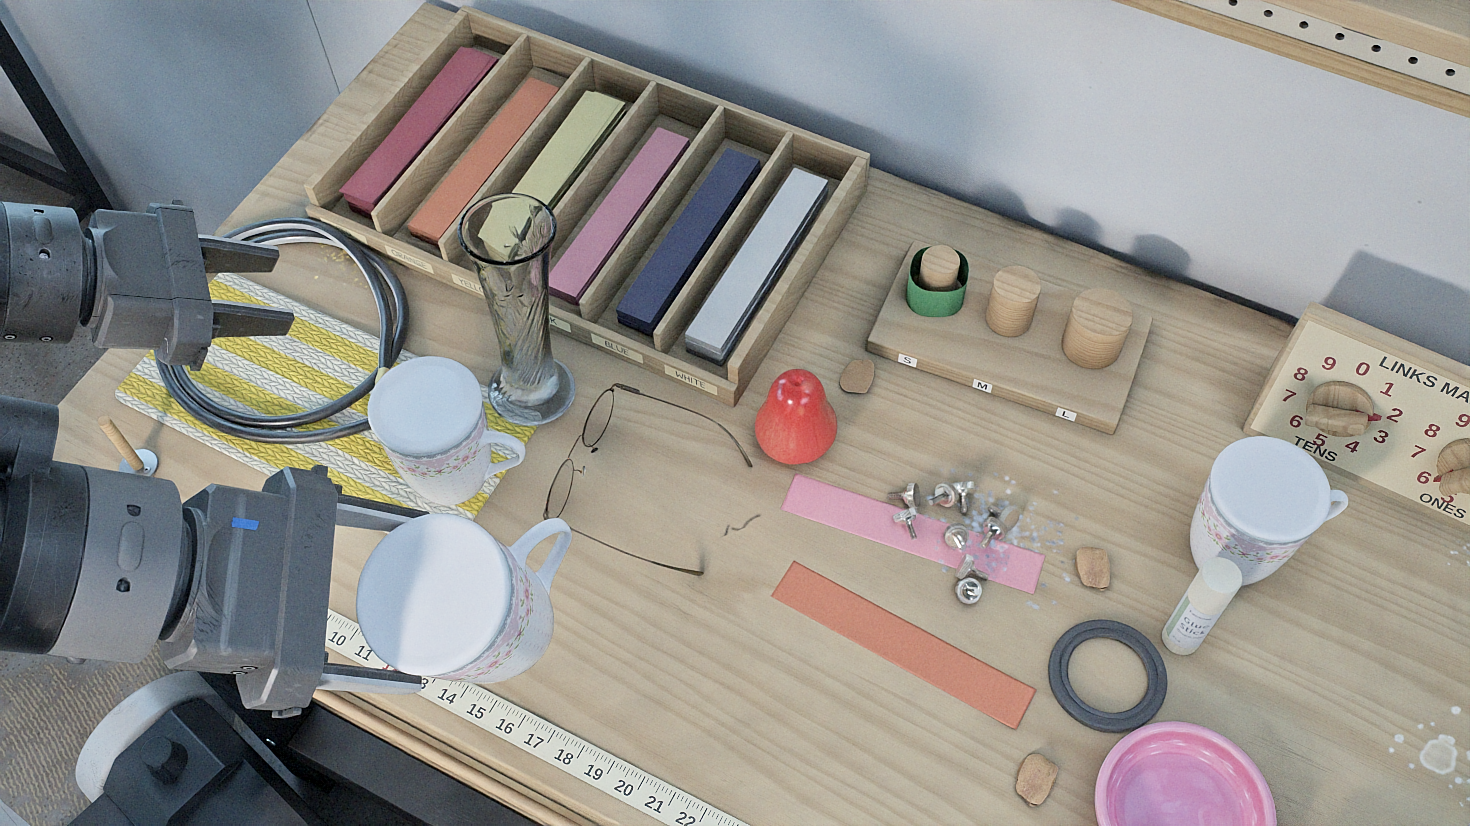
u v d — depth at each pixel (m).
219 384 1.184
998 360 1.171
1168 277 1.258
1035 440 1.150
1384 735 1.014
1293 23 0.965
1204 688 1.035
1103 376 1.161
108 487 0.624
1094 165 1.193
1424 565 1.086
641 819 0.988
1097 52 1.097
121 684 1.891
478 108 1.310
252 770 1.630
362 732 1.645
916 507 1.118
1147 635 1.058
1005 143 1.223
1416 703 1.026
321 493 0.696
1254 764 0.974
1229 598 0.963
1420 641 1.052
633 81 1.319
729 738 1.019
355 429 1.148
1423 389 1.045
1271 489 0.996
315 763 1.637
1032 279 1.153
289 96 1.750
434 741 1.638
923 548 1.099
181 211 0.933
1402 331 1.174
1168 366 1.188
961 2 1.122
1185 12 0.998
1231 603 1.071
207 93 1.846
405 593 0.726
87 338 2.198
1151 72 1.087
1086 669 1.044
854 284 1.238
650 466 1.141
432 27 1.417
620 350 1.184
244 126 1.869
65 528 0.599
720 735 1.020
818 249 1.217
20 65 1.956
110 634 0.617
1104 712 1.019
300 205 1.294
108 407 1.178
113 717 1.658
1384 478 1.109
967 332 1.187
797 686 1.039
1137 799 0.983
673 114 1.330
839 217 1.240
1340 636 1.055
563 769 1.006
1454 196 1.042
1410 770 1.000
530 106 1.324
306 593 0.677
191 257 0.915
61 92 2.059
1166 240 1.222
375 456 1.144
